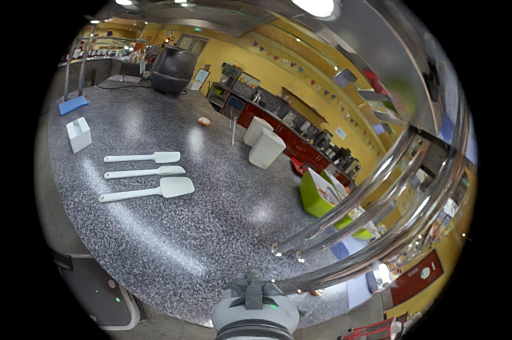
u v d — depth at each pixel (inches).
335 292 9.60
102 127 8.03
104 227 4.02
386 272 15.48
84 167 4.37
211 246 9.17
